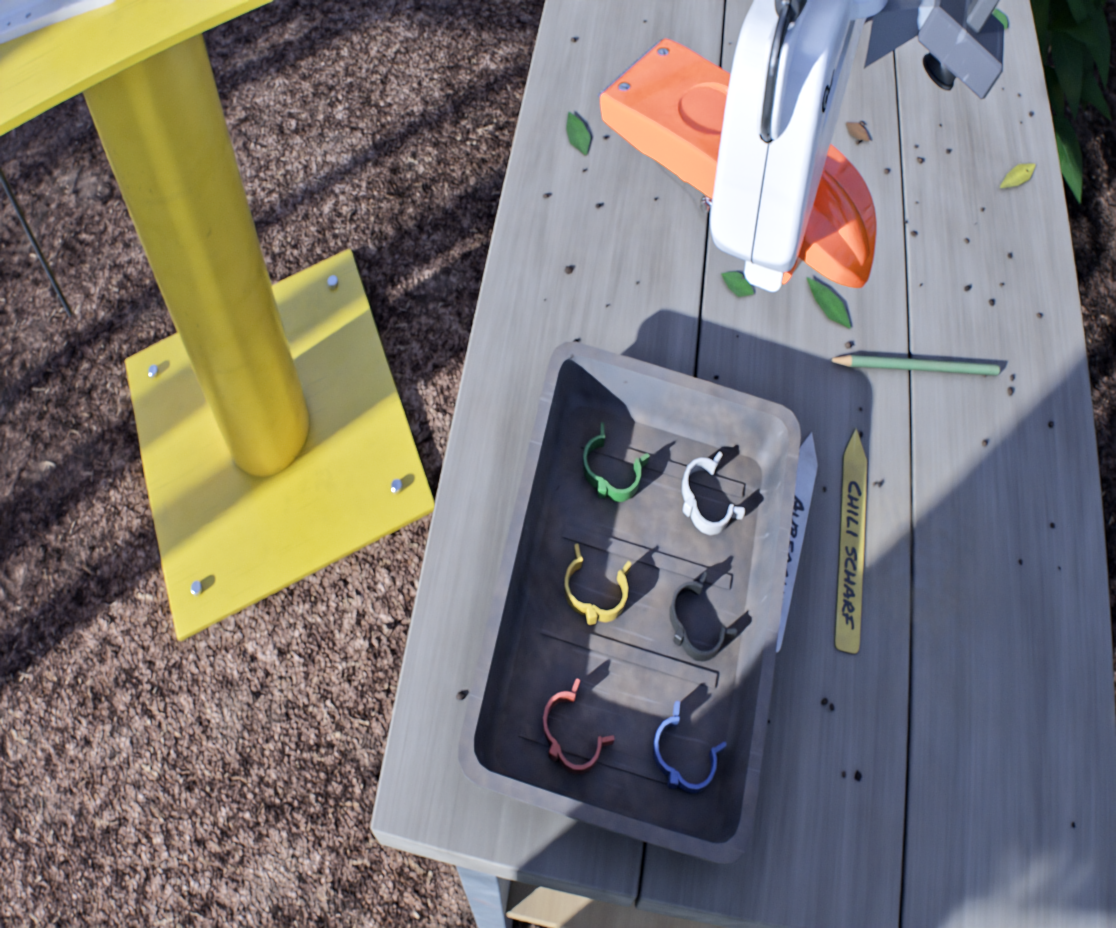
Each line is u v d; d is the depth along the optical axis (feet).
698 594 2.015
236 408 4.424
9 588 4.692
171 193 3.335
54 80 2.478
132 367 5.172
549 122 2.537
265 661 4.595
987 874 1.798
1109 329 5.110
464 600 2.014
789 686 1.955
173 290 3.763
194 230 3.518
